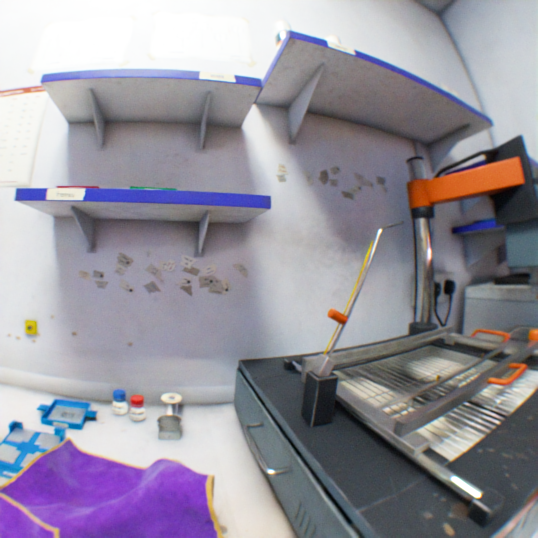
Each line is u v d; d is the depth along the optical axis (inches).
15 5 24.59
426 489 3.85
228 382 21.07
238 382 17.63
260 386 14.21
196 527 5.80
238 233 22.80
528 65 17.66
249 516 8.07
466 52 30.33
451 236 25.19
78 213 17.83
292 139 24.18
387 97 19.69
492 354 9.33
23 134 22.35
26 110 22.69
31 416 15.17
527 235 10.51
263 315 22.07
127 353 20.77
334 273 23.07
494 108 27.40
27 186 21.82
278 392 13.22
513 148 11.05
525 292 14.16
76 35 24.28
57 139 22.60
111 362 20.54
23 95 22.87
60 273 21.15
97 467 11.11
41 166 22.16
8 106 22.60
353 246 23.59
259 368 17.14
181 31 25.23
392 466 5.48
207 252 22.38
